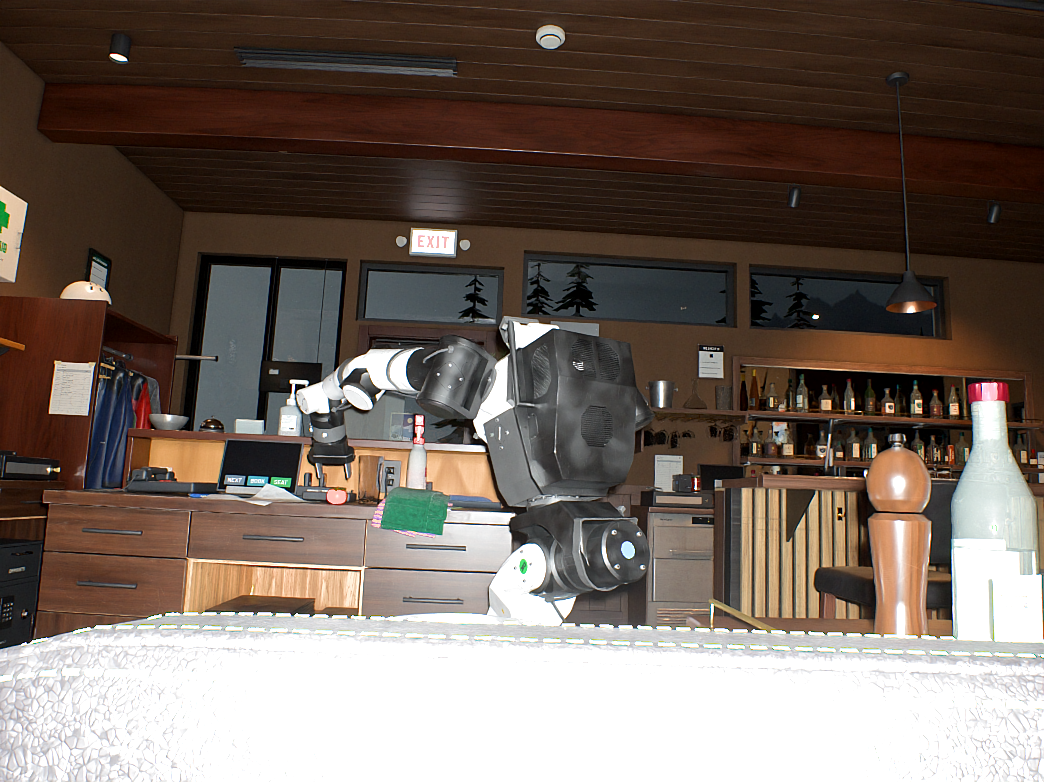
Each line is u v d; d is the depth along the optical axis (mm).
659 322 5748
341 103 3811
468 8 3091
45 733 181
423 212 5470
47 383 3440
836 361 5692
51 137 3801
